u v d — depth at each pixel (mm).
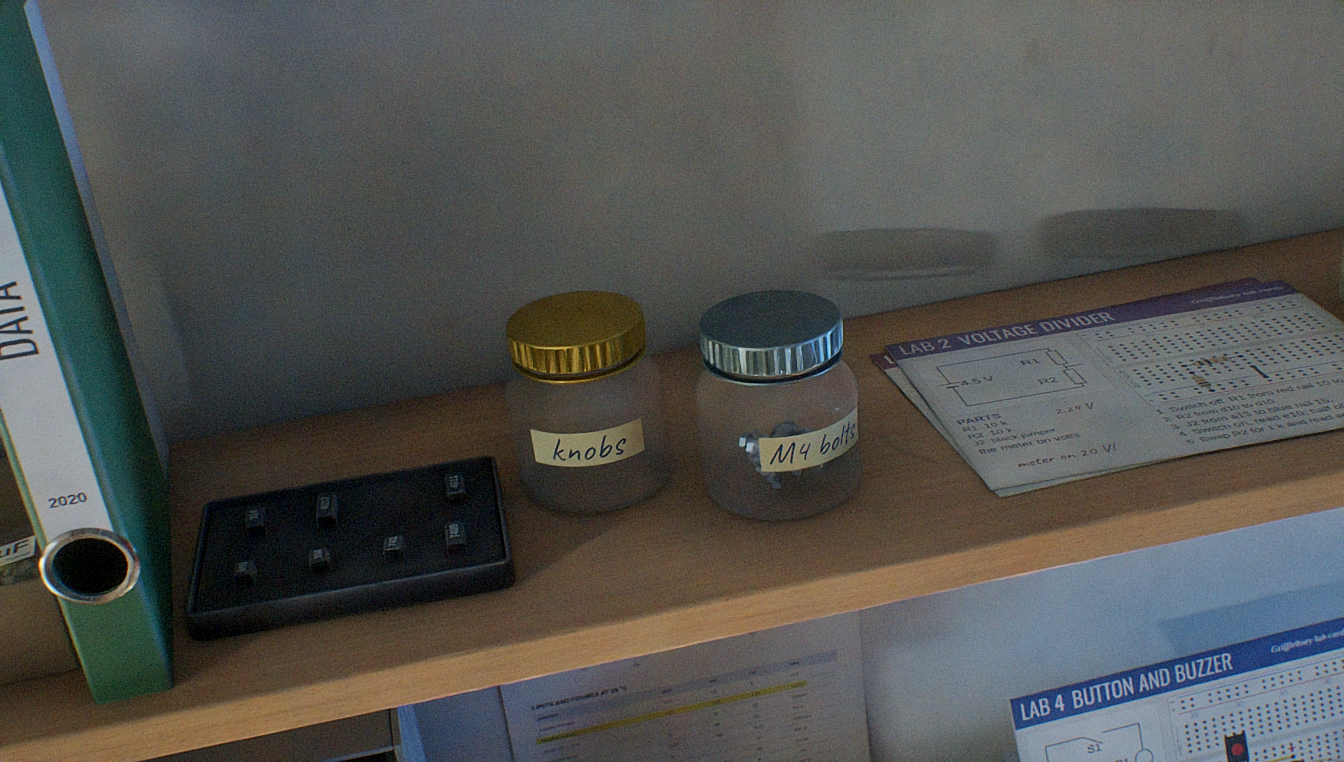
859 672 943
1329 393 704
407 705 781
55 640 606
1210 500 643
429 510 677
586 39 739
